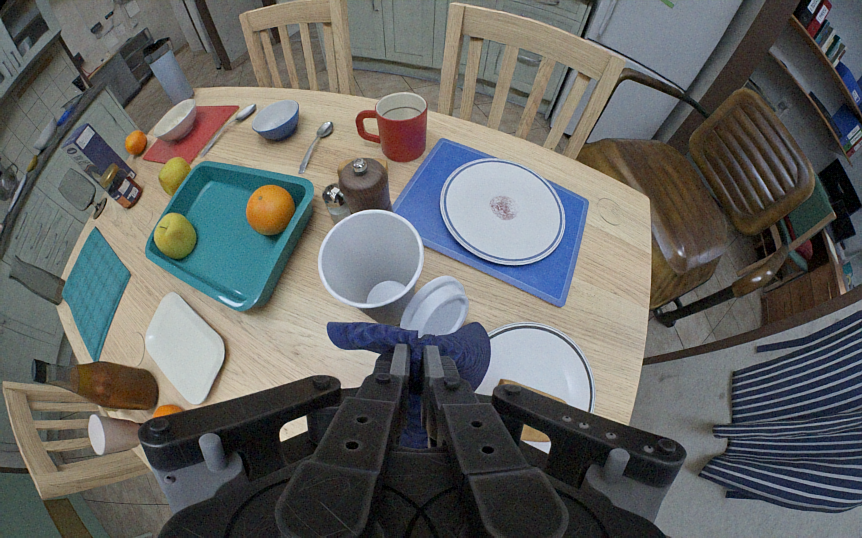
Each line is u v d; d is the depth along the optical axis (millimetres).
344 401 59
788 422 210
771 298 1114
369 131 488
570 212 431
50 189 517
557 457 60
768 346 386
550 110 1550
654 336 1124
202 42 2068
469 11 451
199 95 577
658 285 678
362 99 528
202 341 326
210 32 1456
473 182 432
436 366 101
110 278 346
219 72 1931
